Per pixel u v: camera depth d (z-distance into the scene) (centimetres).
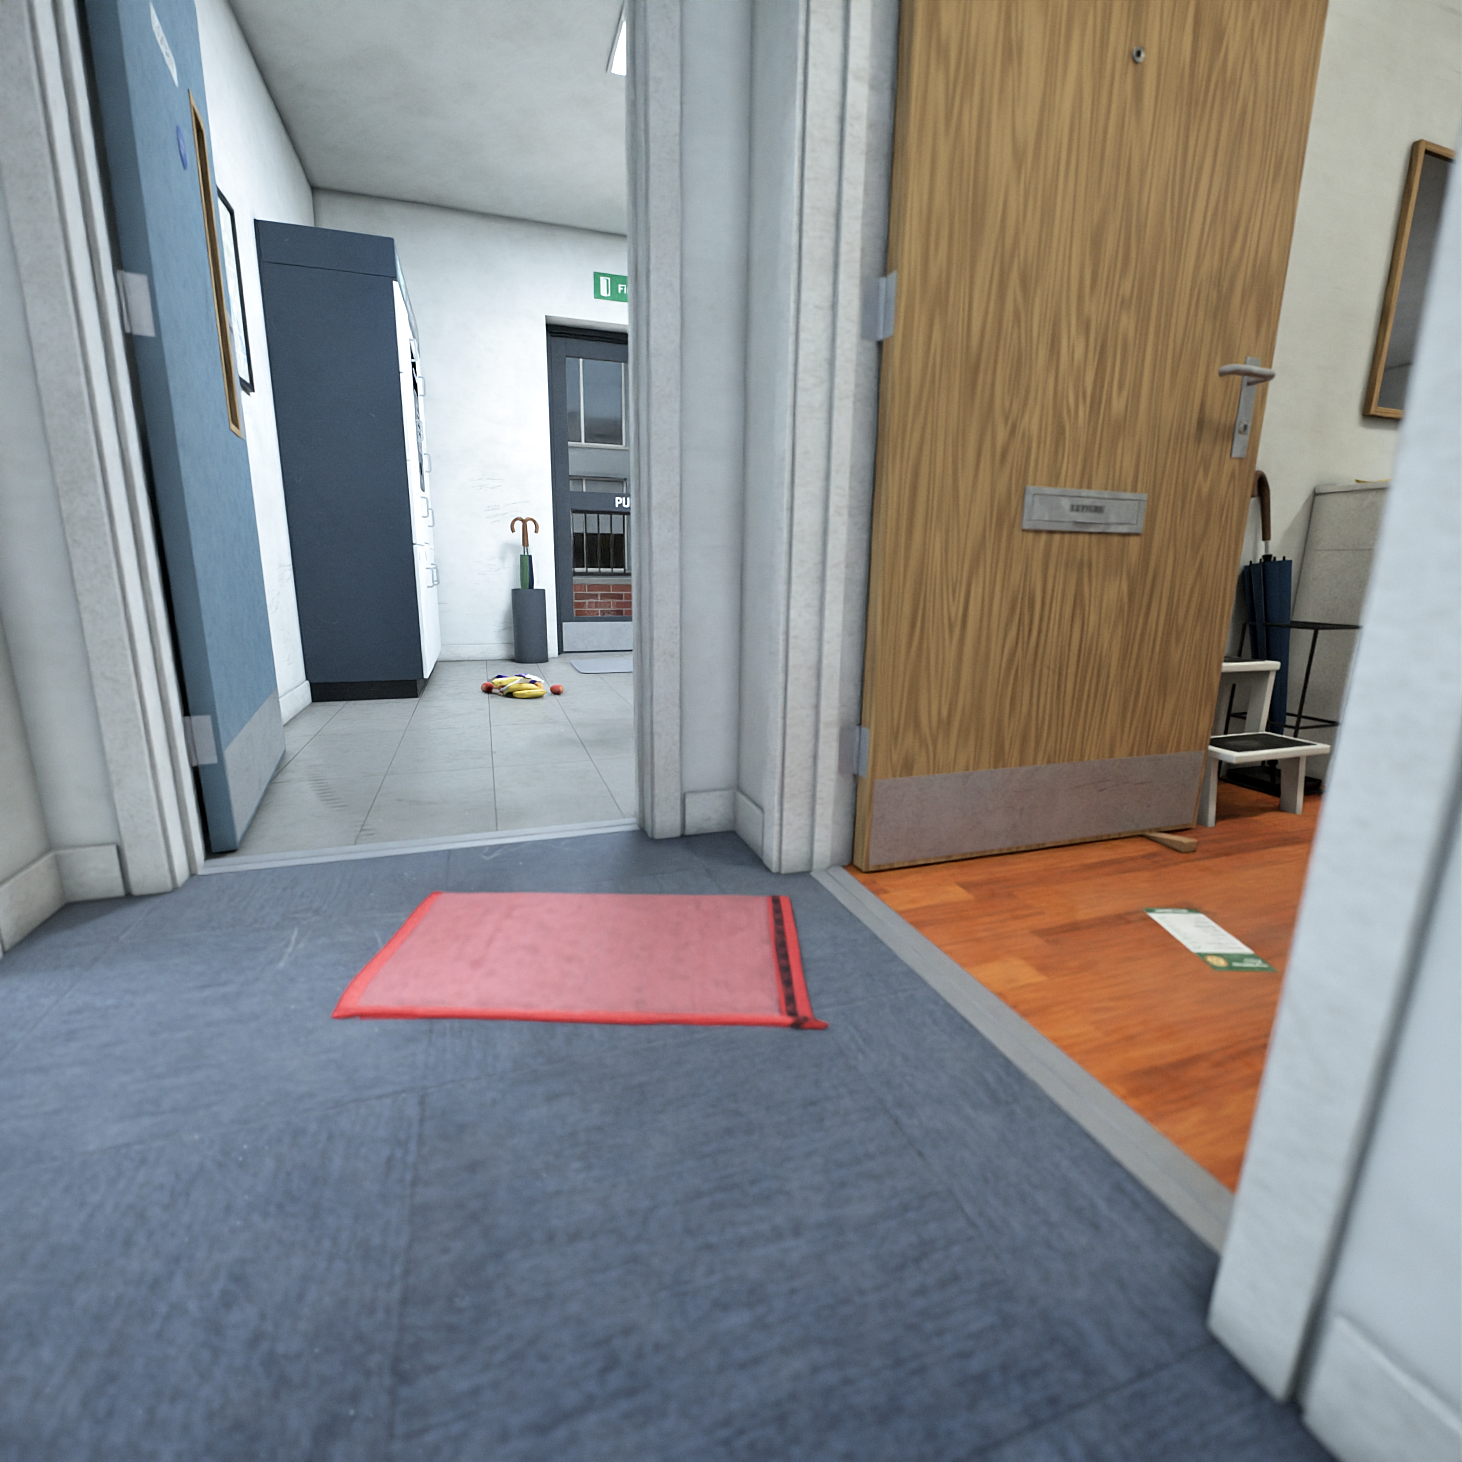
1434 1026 42.8
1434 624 40.6
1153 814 163.9
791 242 117.4
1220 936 119.3
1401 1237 45.0
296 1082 82.9
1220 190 133.4
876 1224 65.9
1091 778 155.4
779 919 122.8
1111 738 154.9
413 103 307.6
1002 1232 65.2
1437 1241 43.2
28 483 112.2
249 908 124.7
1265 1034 93.8
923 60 111.4
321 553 299.1
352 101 306.3
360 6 253.1
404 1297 58.6
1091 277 128.9
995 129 117.4
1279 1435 49.5
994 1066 87.4
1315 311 189.7
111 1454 47.5
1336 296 190.9
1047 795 152.5
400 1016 95.5
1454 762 40.4
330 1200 67.5
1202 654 158.0
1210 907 129.9
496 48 274.1
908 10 110.9
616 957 110.2
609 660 456.8
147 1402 50.6
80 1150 72.5
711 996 100.6
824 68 111.9
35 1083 81.7
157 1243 62.7
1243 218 136.4
